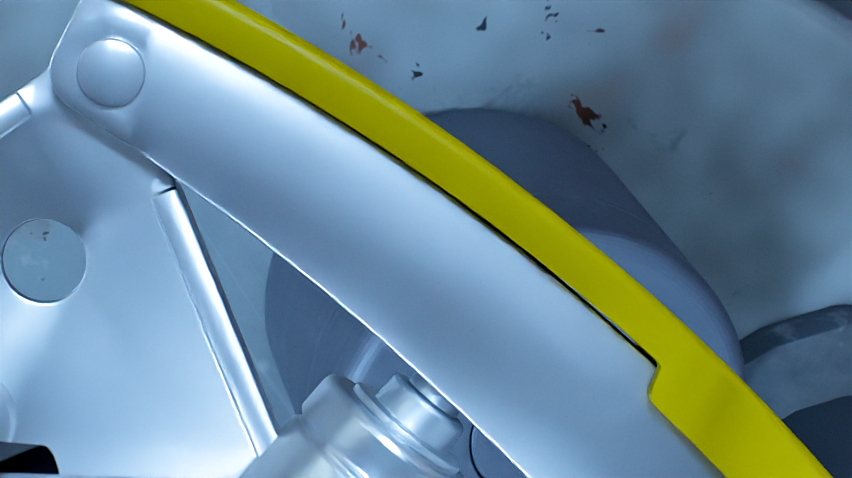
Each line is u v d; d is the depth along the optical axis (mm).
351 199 133
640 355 136
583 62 380
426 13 369
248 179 132
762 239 408
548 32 376
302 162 133
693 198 400
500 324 135
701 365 135
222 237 381
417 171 134
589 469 137
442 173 132
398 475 133
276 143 132
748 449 136
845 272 416
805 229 409
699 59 385
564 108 384
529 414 136
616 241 334
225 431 138
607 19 377
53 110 134
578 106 384
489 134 368
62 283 378
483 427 136
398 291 134
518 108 382
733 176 399
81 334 136
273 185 133
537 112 383
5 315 136
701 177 398
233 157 132
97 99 130
